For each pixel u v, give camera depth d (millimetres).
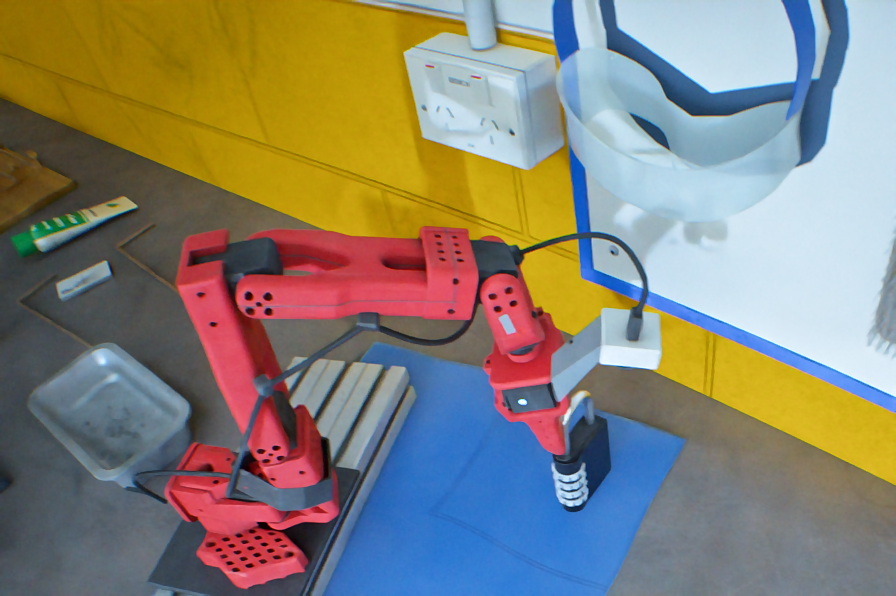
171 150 980
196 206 950
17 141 1115
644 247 597
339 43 638
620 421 696
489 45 528
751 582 601
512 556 619
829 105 422
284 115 768
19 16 955
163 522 649
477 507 647
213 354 402
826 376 582
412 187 737
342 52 645
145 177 1009
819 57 403
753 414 696
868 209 459
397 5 568
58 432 664
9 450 708
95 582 614
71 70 982
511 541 627
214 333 394
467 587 603
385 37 602
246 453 511
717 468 666
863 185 449
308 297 391
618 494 651
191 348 781
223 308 384
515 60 520
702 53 442
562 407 515
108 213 934
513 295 437
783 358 595
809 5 357
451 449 684
